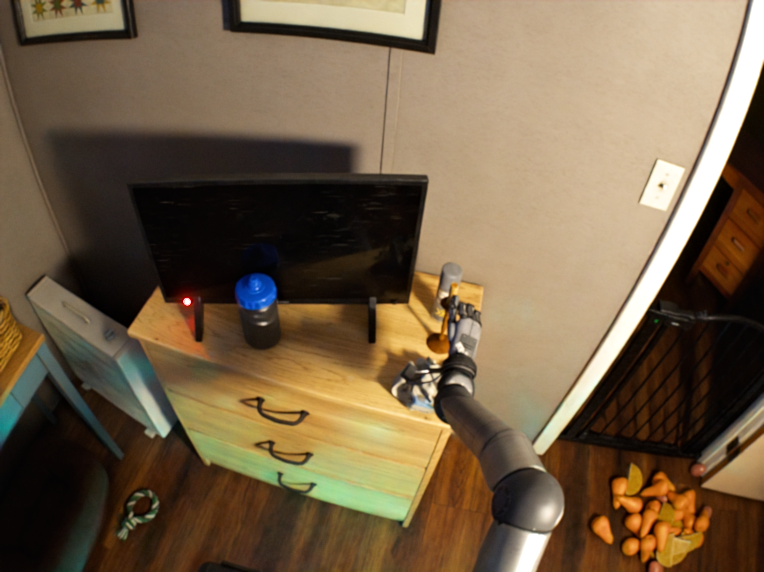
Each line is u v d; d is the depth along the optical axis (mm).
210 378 1117
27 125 1280
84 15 959
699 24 646
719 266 2120
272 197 875
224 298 1061
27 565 1123
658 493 1498
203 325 1081
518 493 508
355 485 1341
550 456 1715
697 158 822
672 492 1474
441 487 1633
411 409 959
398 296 1078
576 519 1527
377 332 1109
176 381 1194
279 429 1206
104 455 1616
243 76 1003
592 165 921
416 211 913
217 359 1035
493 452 592
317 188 867
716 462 1505
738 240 1978
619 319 1154
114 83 1094
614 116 834
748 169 1902
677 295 2334
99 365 1476
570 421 1821
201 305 1067
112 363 1374
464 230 1130
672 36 685
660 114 795
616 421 1814
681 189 881
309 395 1031
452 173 1036
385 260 999
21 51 1079
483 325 1330
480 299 1191
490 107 907
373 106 978
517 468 548
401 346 1085
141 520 1433
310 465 1322
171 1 906
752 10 562
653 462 1669
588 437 1716
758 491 1421
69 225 1571
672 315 1202
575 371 1358
